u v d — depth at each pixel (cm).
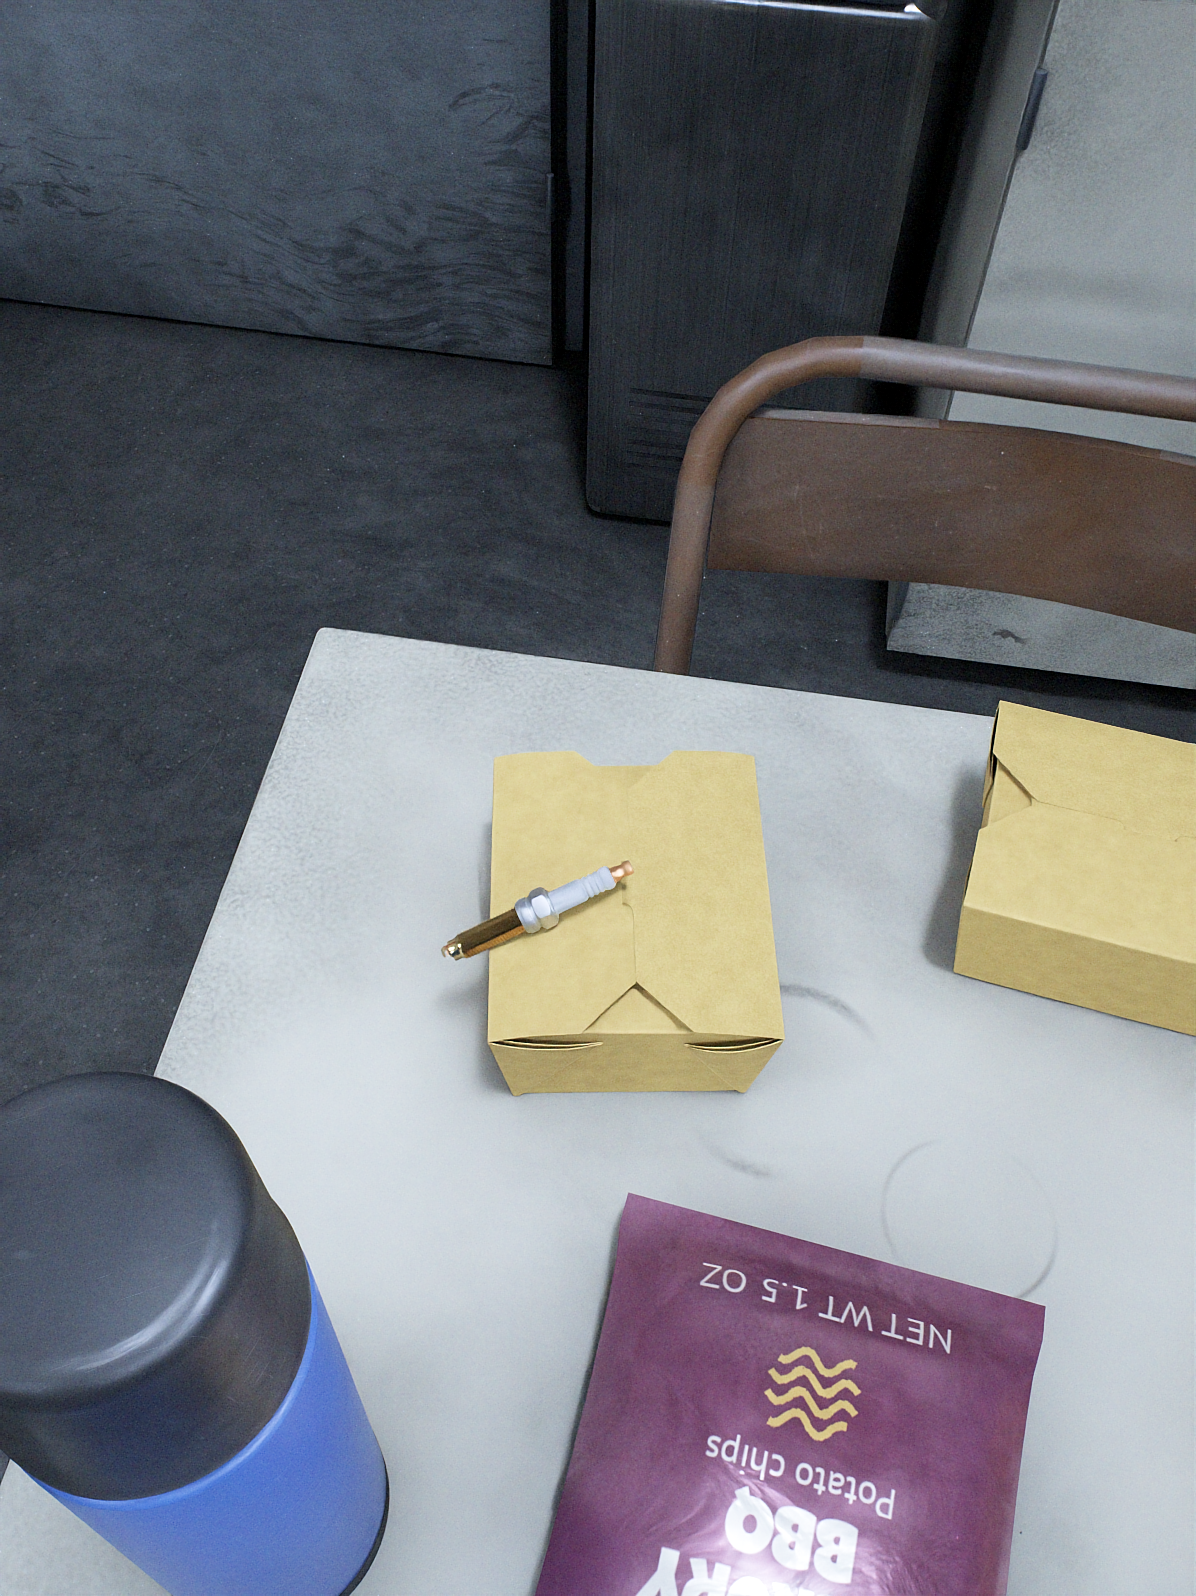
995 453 85.1
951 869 66.6
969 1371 49.6
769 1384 48.4
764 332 159.3
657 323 160.5
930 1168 58.3
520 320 197.0
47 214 196.1
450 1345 54.0
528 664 73.3
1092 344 131.0
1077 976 60.3
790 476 87.8
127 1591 49.3
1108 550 88.8
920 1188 57.8
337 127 179.5
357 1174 57.8
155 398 197.8
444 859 66.5
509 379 201.4
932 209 185.1
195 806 158.9
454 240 189.1
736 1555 45.4
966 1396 49.0
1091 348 131.3
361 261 193.8
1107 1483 51.8
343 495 187.5
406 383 200.6
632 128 143.7
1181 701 169.9
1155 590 90.0
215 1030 61.3
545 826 59.5
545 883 57.9
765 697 72.3
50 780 160.6
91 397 197.6
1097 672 162.8
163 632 173.4
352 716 71.2
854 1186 57.8
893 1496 46.4
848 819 68.1
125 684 168.7
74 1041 142.4
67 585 177.5
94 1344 28.1
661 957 55.9
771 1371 48.7
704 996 55.0
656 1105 59.7
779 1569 45.2
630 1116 59.4
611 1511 46.7
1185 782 61.2
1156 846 59.2
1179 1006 59.9
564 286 197.4
